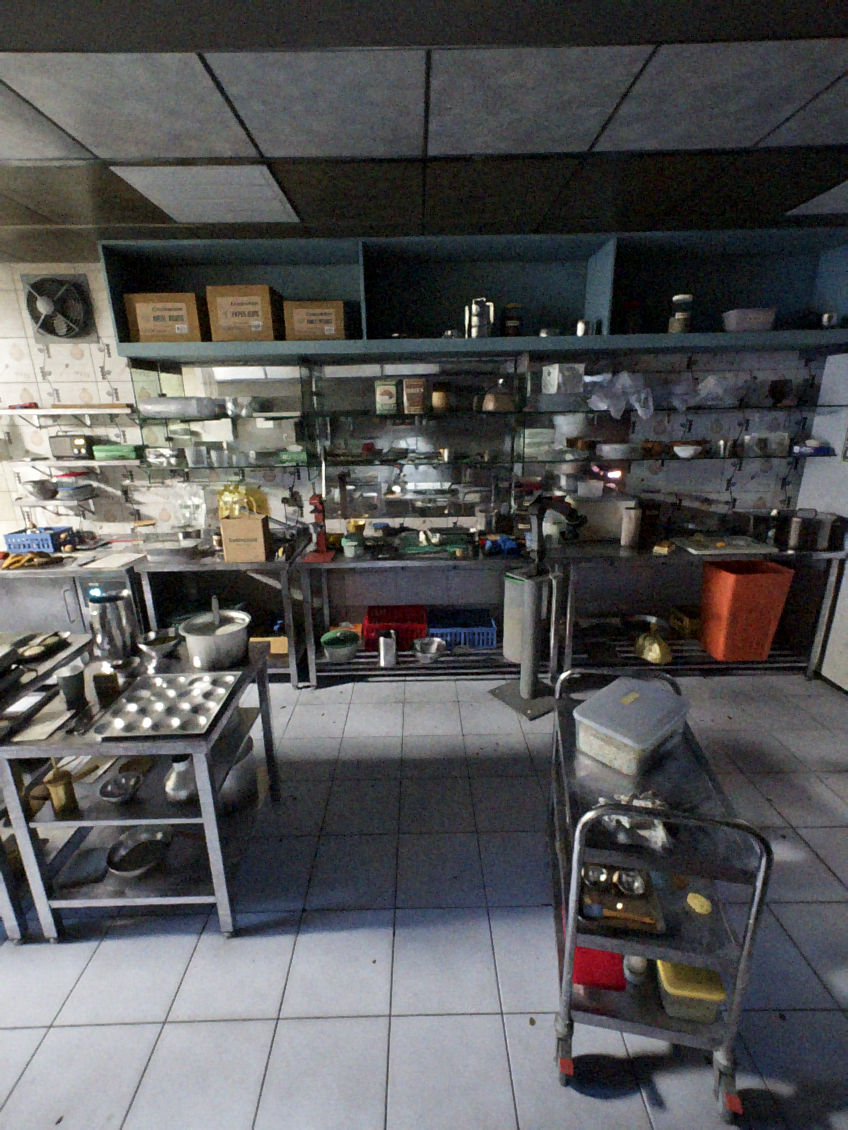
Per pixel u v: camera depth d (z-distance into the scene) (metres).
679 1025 1.329
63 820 1.614
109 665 1.860
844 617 3.089
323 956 1.684
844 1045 1.442
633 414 3.441
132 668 1.852
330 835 2.157
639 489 3.588
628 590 3.804
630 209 2.443
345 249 2.880
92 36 0.256
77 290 3.195
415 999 1.559
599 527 3.341
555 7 0.242
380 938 1.737
